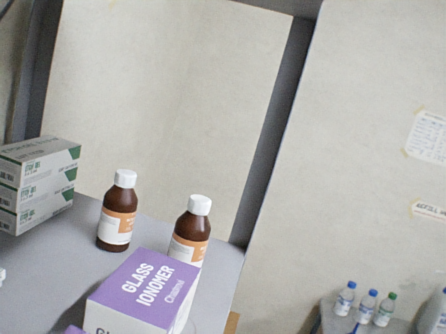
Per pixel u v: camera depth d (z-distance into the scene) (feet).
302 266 5.859
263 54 5.312
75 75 2.669
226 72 5.466
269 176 1.939
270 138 1.898
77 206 1.993
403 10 4.803
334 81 5.199
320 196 5.577
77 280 1.395
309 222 5.691
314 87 5.271
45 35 2.015
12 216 1.528
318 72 5.217
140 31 3.526
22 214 1.557
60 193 1.829
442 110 4.973
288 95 1.837
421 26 4.797
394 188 5.336
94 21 2.674
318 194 5.576
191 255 1.536
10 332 1.044
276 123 1.877
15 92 2.078
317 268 5.819
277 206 5.736
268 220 5.809
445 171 5.133
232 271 1.764
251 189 1.972
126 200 1.596
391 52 4.959
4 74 1.938
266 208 5.775
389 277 5.622
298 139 5.468
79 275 1.428
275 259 5.921
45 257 1.474
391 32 4.901
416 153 5.168
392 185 5.333
